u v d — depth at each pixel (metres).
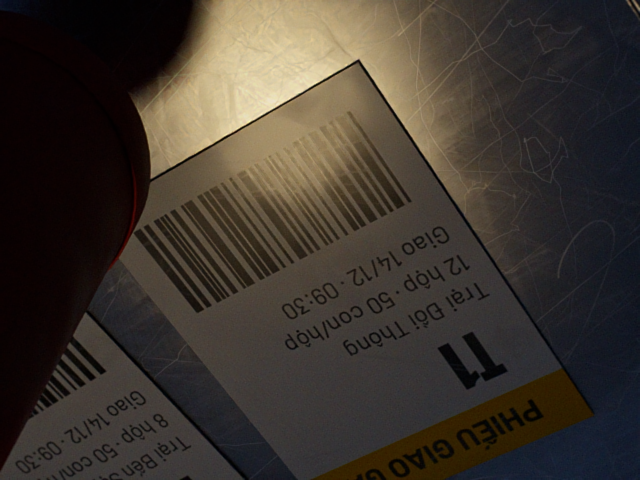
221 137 0.377
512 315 0.394
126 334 0.418
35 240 0.247
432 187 0.376
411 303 0.397
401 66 0.359
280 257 0.394
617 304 0.390
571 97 0.358
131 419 0.433
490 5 0.347
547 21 0.348
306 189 0.381
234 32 0.360
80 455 0.444
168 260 0.399
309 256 0.392
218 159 0.379
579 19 0.346
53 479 0.451
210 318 0.409
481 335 0.399
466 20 0.350
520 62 0.355
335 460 0.432
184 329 0.412
